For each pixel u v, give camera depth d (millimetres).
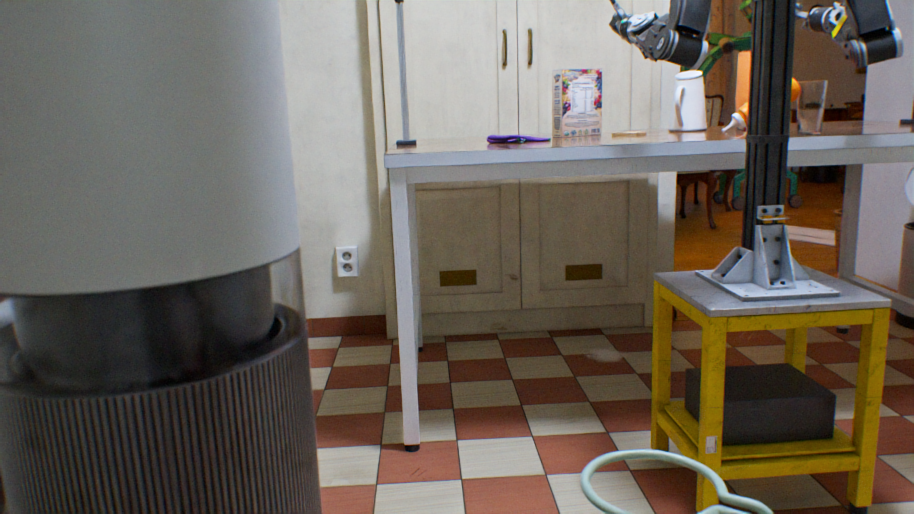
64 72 416
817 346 2503
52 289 442
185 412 476
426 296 2702
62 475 471
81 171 428
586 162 1700
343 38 2591
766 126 1460
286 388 539
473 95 2554
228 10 463
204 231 466
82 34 414
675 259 3944
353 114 2648
